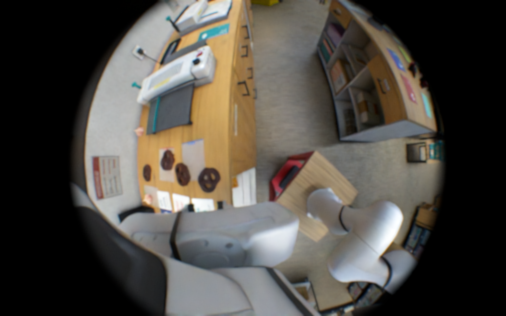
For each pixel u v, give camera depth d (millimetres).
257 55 1210
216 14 309
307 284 1065
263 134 1237
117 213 260
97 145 185
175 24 271
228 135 359
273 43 1173
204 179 357
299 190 505
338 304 1107
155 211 414
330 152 1154
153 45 314
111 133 253
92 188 154
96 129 170
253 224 101
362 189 1104
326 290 1163
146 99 325
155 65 407
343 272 137
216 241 63
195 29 359
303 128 1184
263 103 1226
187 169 356
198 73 283
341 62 747
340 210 281
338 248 192
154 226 67
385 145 1028
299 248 1220
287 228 81
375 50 390
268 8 1125
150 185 411
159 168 398
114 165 279
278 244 78
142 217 72
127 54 189
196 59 243
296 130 1194
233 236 74
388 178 1030
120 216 260
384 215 137
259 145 1245
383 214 141
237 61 410
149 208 406
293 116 1192
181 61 271
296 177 506
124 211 303
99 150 197
